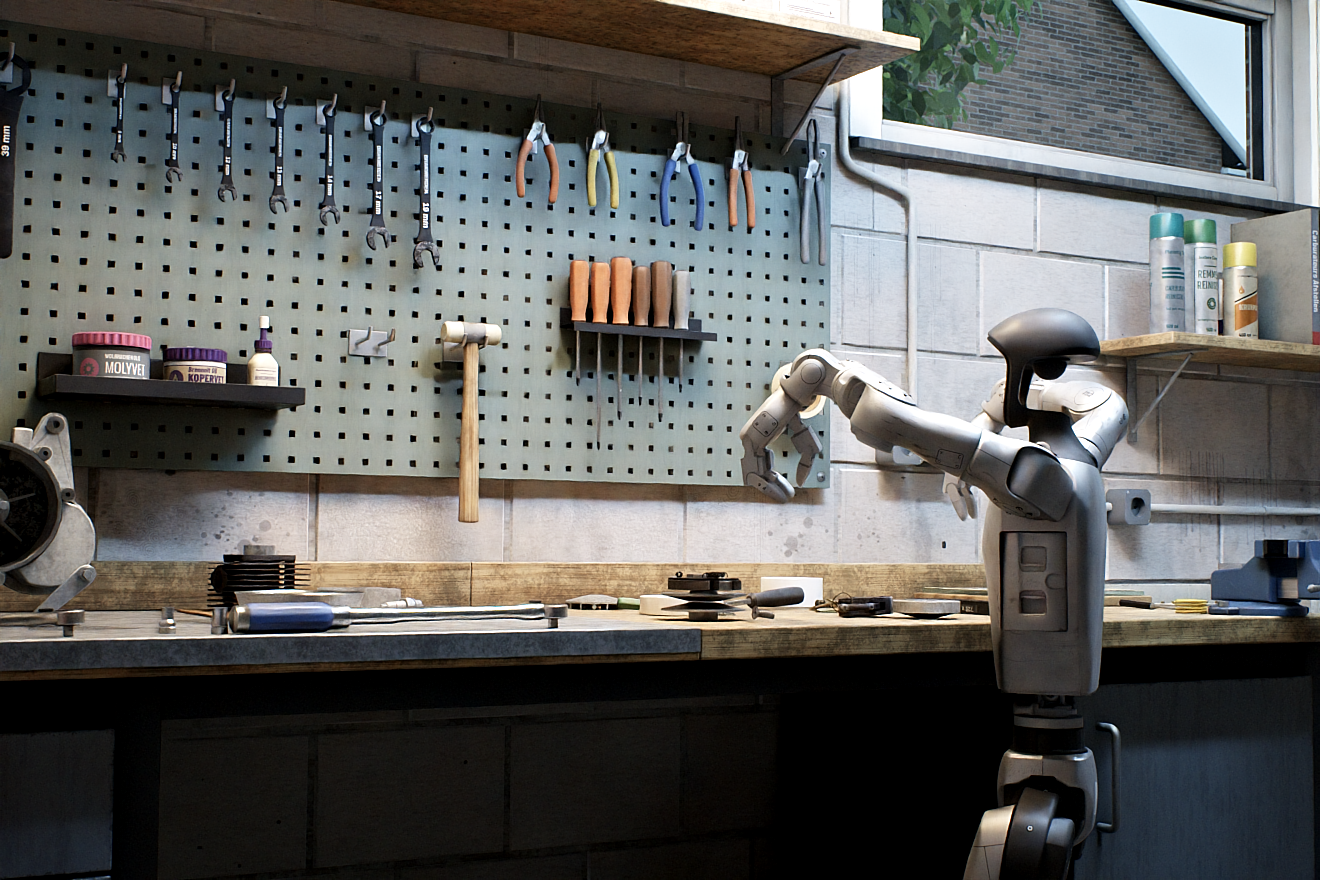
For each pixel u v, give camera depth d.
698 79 2.963
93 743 1.764
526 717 2.751
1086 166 3.488
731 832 2.931
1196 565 3.505
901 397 2.064
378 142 2.608
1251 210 3.636
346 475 2.615
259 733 2.535
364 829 2.603
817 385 2.207
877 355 3.127
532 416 2.750
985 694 2.577
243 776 2.515
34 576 1.953
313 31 2.628
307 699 1.904
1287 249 3.455
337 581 2.578
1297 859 2.642
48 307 2.388
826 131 3.093
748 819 2.943
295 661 1.841
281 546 2.560
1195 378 3.537
